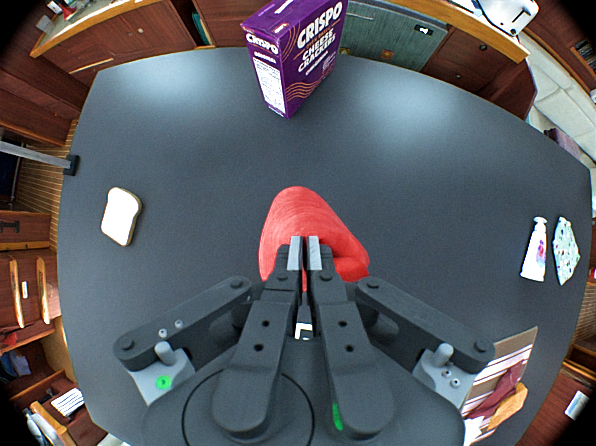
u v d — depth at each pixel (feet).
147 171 1.341
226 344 0.259
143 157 1.346
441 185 1.306
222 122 1.341
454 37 1.648
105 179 1.348
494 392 1.174
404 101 1.328
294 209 0.695
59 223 1.349
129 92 1.370
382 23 1.820
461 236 1.293
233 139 1.336
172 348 0.193
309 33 0.747
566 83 1.555
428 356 0.187
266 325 0.206
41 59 1.921
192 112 1.349
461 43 1.684
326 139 1.326
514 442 1.156
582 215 1.260
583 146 2.483
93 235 1.336
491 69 1.822
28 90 2.139
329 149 1.324
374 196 1.311
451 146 1.313
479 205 1.296
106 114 1.369
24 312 2.755
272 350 0.170
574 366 2.561
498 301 1.268
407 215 1.304
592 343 3.194
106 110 1.371
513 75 1.597
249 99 1.344
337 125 1.328
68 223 1.346
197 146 1.339
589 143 2.233
